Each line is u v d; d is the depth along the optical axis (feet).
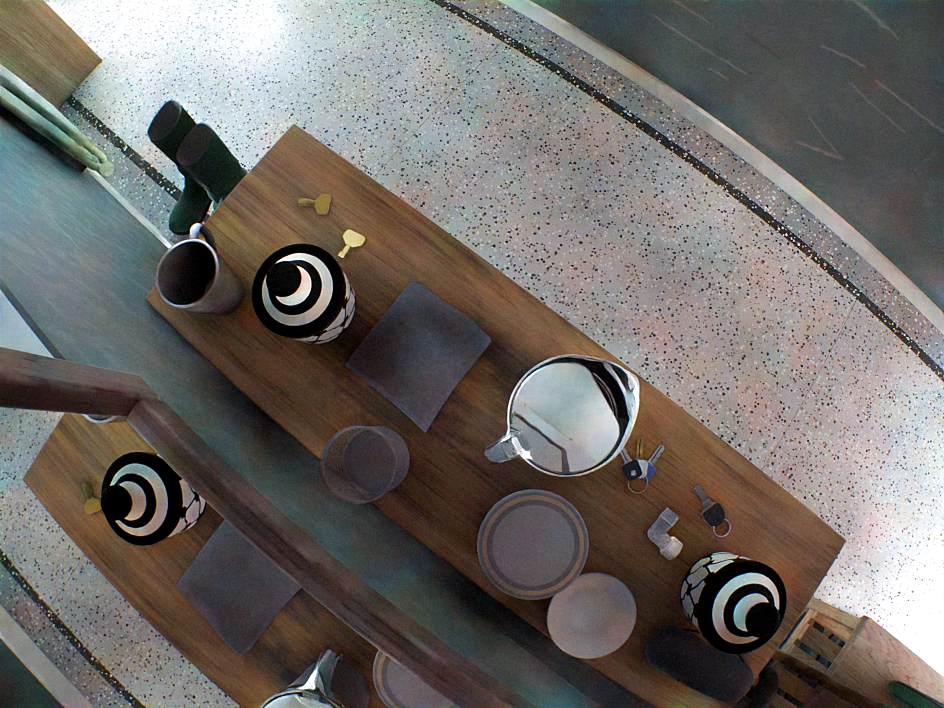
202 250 1.985
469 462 2.087
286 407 2.121
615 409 1.779
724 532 2.035
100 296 1.921
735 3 3.781
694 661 1.821
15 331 1.111
